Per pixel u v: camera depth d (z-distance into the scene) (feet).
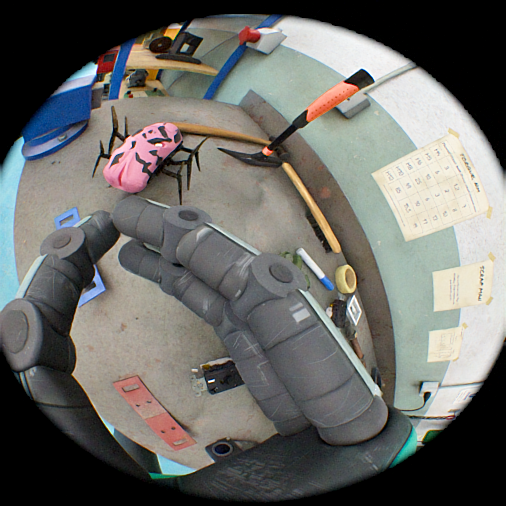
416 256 0.991
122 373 0.414
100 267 0.495
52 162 0.350
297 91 0.964
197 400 0.526
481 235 0.426
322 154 1.239
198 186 0.831
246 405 0.624
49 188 0.359
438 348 0.869
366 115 0.747
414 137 0.581
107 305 0.477
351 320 1.259
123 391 0.376
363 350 1.347
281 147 1.281
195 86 1.683
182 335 0.606
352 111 0.757
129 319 0.512
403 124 0.579
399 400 1.329
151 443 0.292
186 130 0.829
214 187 0.885
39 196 0.321
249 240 0.915
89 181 0.503
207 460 0.351
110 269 0.518
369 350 1.432
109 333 0.448
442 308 0.845
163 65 0.672
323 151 1.215
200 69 0.970
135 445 0.521
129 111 0.653
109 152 0.504
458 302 0.692
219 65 1.149
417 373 1.093
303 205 1.305
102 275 0.494
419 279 1.015
